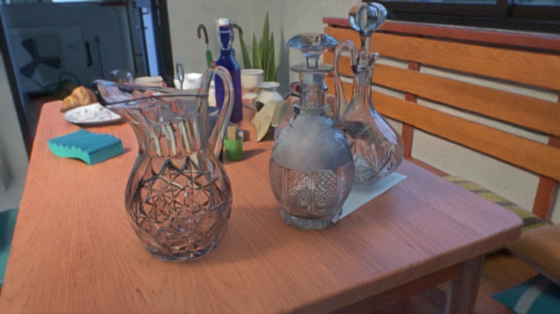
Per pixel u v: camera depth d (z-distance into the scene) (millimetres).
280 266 520
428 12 1528
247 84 1307
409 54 1537
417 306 1074
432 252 540
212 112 900
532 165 1172
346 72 1924
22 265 531
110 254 550
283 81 2659
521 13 1238
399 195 691
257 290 479
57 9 4736
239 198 693
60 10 4752
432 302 1018
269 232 594
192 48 2840
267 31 2233
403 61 1642
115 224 622
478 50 1267
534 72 1119
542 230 827
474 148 1346
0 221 1221
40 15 4683
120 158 873
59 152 884
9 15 4556
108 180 771
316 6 2149
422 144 1628
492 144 1281
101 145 857
